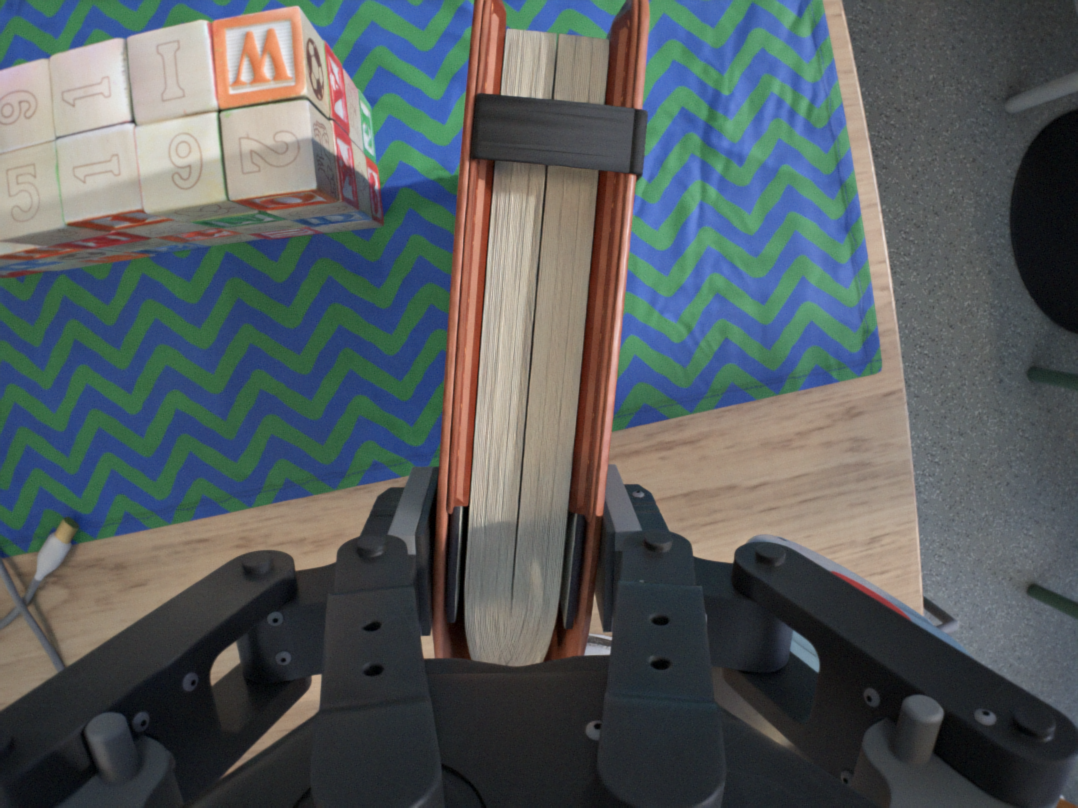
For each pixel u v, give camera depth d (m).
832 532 0.370
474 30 0.115
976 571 1.193
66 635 0.355
